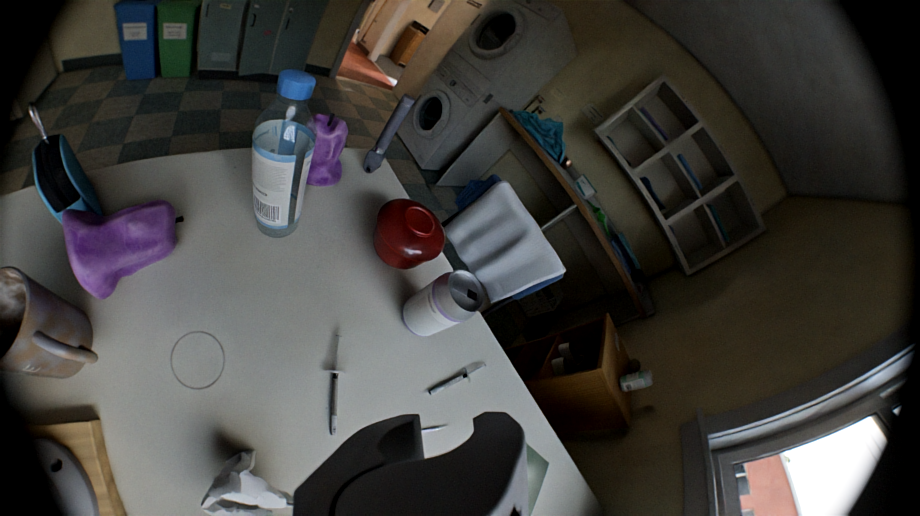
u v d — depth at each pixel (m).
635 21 0.889
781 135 0.426
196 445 0.091
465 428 0.279
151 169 0.142
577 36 1.231
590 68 1.293
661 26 0.775
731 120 0.740
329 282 0.274
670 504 0.222
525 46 1.061
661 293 1.186
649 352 0.833
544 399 0.759
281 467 0.132
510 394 0.363
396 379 0.264
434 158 1.874
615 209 1.555
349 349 0.248
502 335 1.518
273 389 0.171
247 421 0.137
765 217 0.701
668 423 0.449
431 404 0.272
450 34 1.775
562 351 0.959
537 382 0.762
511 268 0.663
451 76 1.457
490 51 1.173
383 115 2.064
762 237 0.645
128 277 0.100
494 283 0.720
